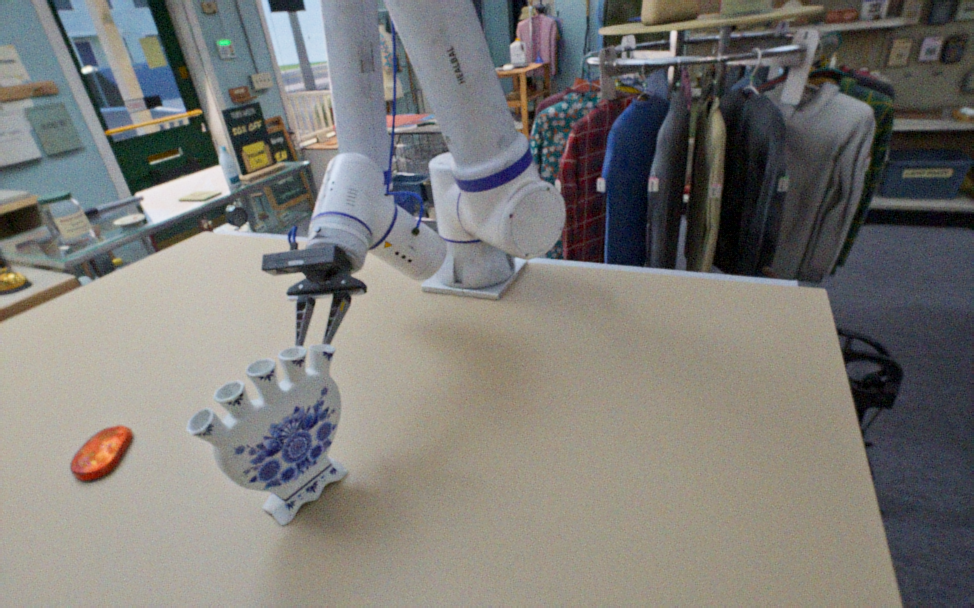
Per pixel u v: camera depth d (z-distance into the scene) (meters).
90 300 1.424
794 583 0.557
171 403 0.963
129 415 0.944
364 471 0.763
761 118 1.570
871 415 1.979
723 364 0.895
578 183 1.889
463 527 0.661
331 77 0.917
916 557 1.485
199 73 4.008
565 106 2.047
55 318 1.345
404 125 4.484
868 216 3.470
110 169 3.440
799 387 0.825
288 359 0.653
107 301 1.406
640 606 0.552
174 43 3.899
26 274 1.650
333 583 0.612
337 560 0.638
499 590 0.584
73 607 0.620
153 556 0.671
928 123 3.146
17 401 1.022
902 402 2.022
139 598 0.621
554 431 0.795
